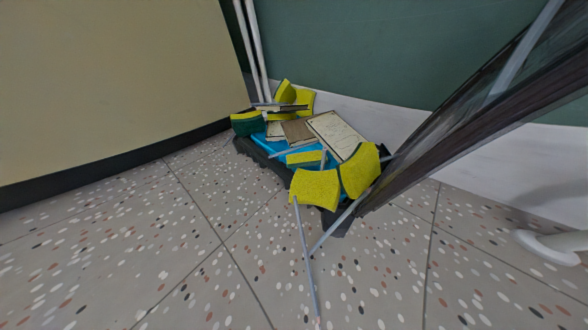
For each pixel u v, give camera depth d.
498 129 0.074
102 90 0.324
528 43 0.147
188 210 0.332
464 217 0.303
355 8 0.304
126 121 0.359
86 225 0.326
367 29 0.307
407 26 0.274
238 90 0.508
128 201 0.359
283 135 0.378
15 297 0.262
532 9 0.219
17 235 0.326
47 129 0.311
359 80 0.363
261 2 0.431
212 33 0.402
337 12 0.325
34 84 0.289
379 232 0.281
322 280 0.233
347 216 0.239
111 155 0.368
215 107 0.475
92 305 0.241
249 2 0.408
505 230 0.289
